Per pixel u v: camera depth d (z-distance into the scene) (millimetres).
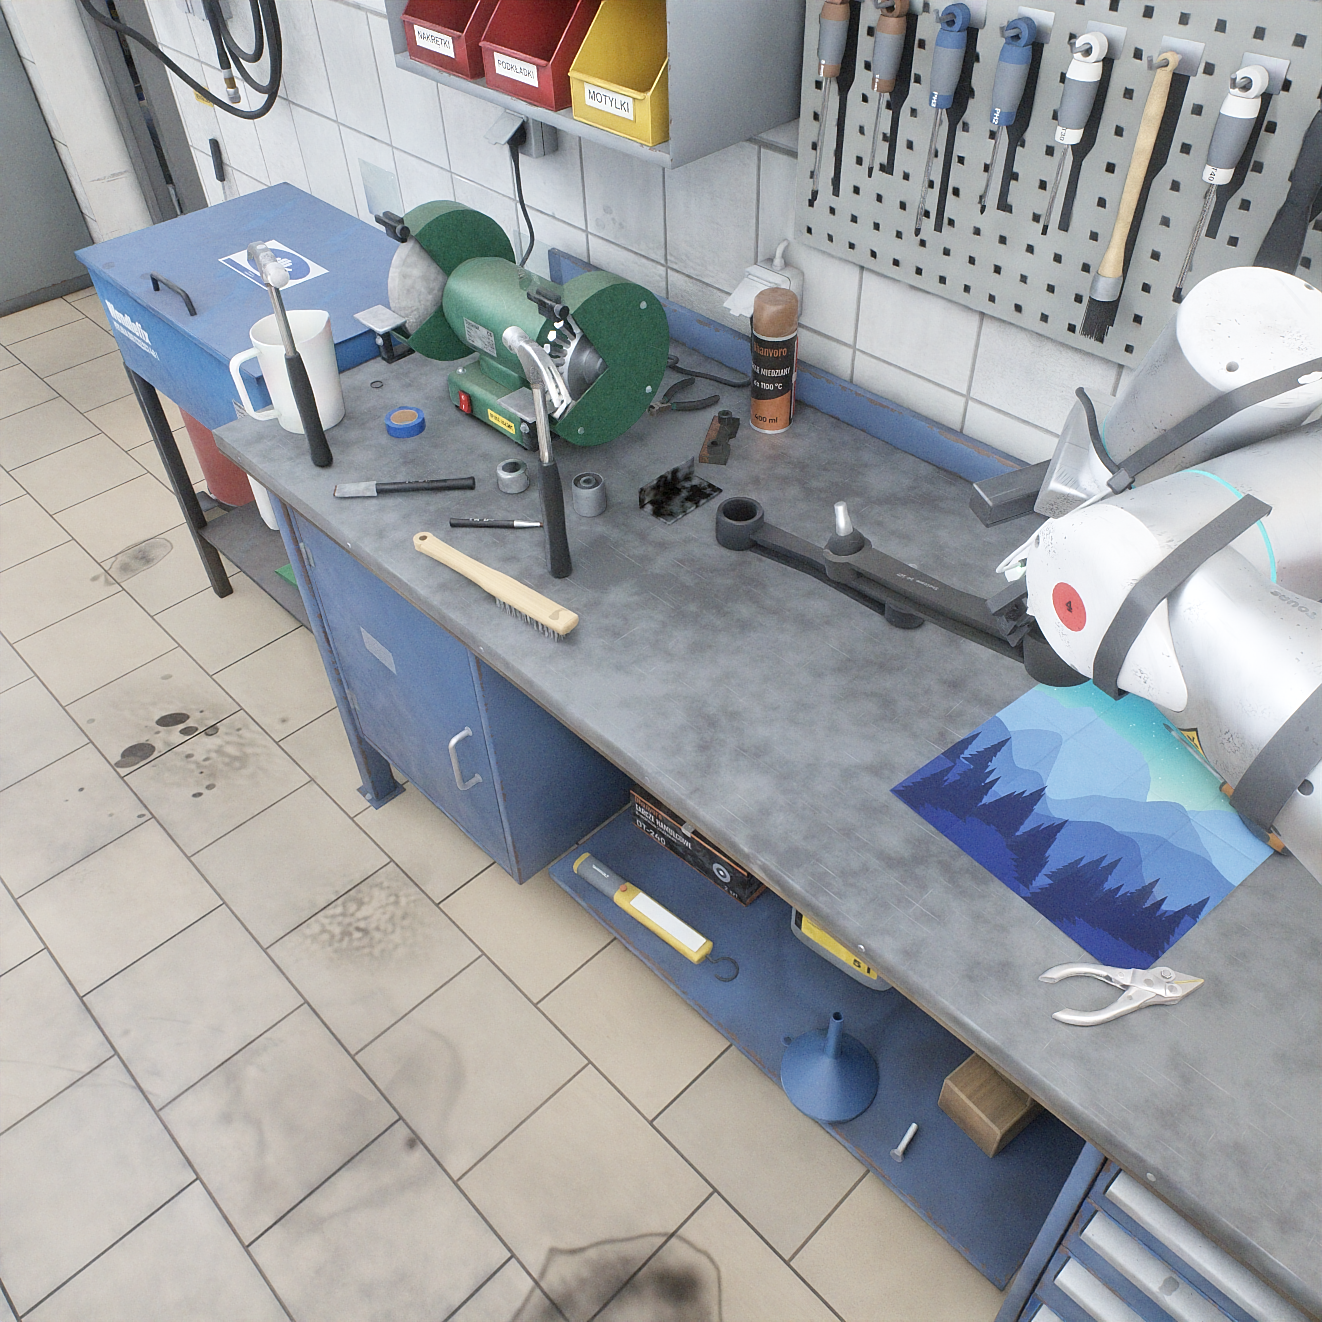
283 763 2453
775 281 1675
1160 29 1161
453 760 1752
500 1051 1965
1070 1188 1138
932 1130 1619
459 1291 1697
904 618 1390
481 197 2198
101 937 2155
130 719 2562
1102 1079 989
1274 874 1133
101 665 2691
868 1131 1621
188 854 2287
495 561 1524
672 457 1687
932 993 1053
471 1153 1842
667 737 1288
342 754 2467
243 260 2197
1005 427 1571
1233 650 579
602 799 2004
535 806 1866
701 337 1877
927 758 1254
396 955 2106
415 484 1629
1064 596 654
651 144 1441
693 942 1817
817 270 1675
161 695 2613
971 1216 1536
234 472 3000
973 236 1434
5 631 2788
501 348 1632
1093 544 620
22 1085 1951
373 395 1838
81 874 2261
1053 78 1263
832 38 1390
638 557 1521
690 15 1337
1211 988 1047
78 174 3804
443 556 1476
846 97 1467
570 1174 1813
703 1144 1840
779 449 1693
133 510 3132
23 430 3439
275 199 2404
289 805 2369
